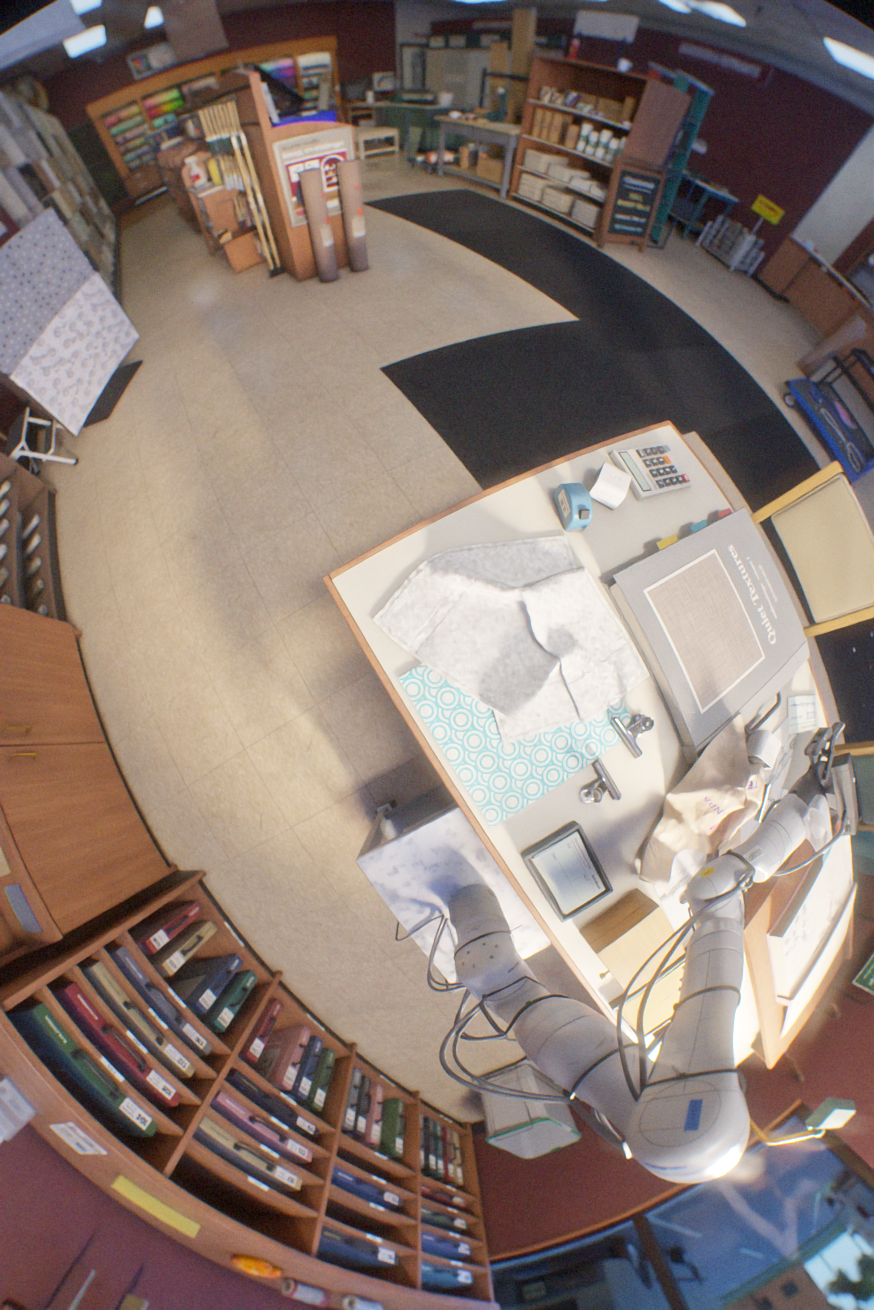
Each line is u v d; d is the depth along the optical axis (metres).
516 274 1.653
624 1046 0.241
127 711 1.352
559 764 0.635
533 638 0.647
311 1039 1.123
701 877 0.382
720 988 0.218
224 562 1.420
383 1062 1.237
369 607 0.651
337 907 1.320
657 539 0.681
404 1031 1.265
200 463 1.458
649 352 1.613
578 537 0.674
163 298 1.614
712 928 0.305
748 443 1.581
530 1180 0.652
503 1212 0.497
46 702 0.957
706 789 0.570
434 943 0.719
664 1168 0.074
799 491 0.757
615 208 1.315
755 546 0.640
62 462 1.450
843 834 0.322
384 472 1.471
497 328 1.581
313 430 1.483
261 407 1.492
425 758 1.382
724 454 1.556
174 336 1.553
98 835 0.941
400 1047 1.252
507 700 0.622
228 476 1.454
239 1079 0.637
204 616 1.399
